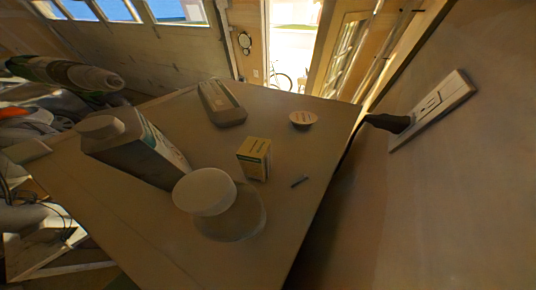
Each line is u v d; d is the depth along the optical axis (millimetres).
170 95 602
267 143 227
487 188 77
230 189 88
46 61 234
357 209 212
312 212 255
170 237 228
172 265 203
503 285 55
